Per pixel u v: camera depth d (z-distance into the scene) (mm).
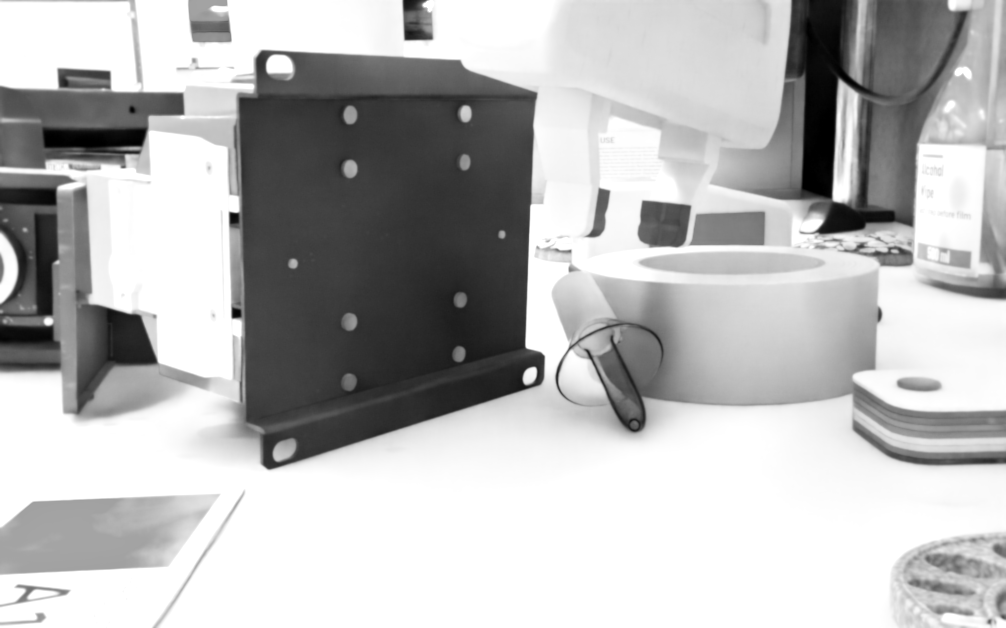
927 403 357
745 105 450
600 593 264
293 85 345
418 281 416
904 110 1154
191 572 281
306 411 377
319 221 374
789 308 425
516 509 321
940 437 354
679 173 454
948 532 300
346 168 378
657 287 434
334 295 385
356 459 372
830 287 430
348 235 385
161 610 257
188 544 295
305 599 265
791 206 1346
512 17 325
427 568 281
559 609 256
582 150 367
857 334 444
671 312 433
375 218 394
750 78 450
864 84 1123
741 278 434
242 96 341
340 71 358
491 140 435
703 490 335
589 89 352
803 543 293
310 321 378
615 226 743
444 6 7902
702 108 417
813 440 384
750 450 374
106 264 400
